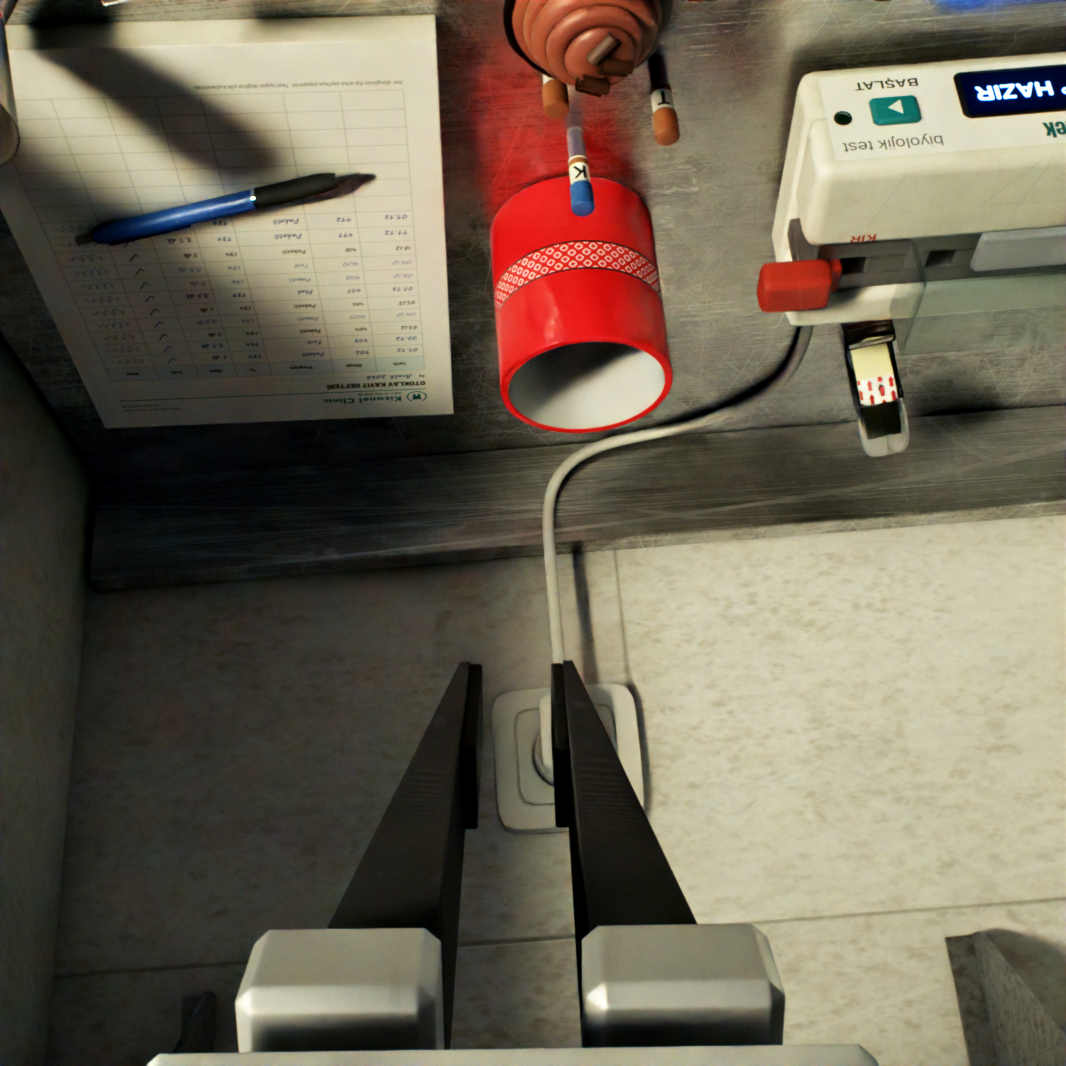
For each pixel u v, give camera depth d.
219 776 0.791
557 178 0.639
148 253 0.649
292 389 0.760
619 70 0.502
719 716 0.795
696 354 0.781
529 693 0.796
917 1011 0.718
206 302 0.685
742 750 0.786
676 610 0.826
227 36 0.542
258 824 0.777
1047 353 0.805
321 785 0.786
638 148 0.628
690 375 0.800
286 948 0.124
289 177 0.609
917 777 0.775
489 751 0.791
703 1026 0.119
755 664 0.809
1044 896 0.742
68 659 0.803
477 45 0.567
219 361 0.731
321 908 0.755
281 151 0.594
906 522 0.835
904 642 0.811
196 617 0.837
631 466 0.849
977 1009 0.714
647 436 0.846
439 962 0.126
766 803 0.771
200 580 0.840
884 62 0.591
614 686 0.796
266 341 0.718
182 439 0.824
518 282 0.626
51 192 0.607
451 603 0.834
